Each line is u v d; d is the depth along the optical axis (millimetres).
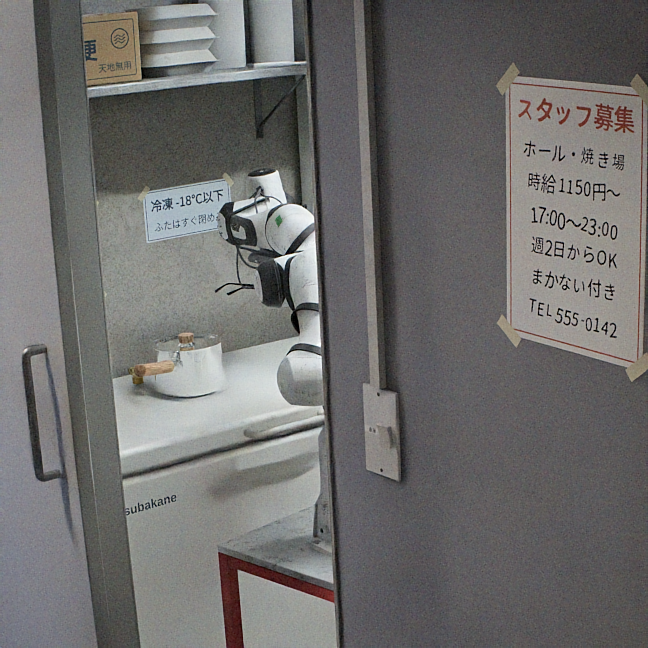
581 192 1524
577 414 1623
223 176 3712
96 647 2773
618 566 1633
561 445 1658
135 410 3315
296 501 3357
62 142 2600
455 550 1867
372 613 2058
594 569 1666
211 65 3352
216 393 3413
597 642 1694
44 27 2357
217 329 3832
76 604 2798
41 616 2966
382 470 1939
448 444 1823
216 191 3712
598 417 1598
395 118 1738
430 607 1943
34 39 2357
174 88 3554
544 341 1633
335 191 1873
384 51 1720
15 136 2505
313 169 1892
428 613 1950
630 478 1582
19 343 2707
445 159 1686
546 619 1757
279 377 2751
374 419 1925
